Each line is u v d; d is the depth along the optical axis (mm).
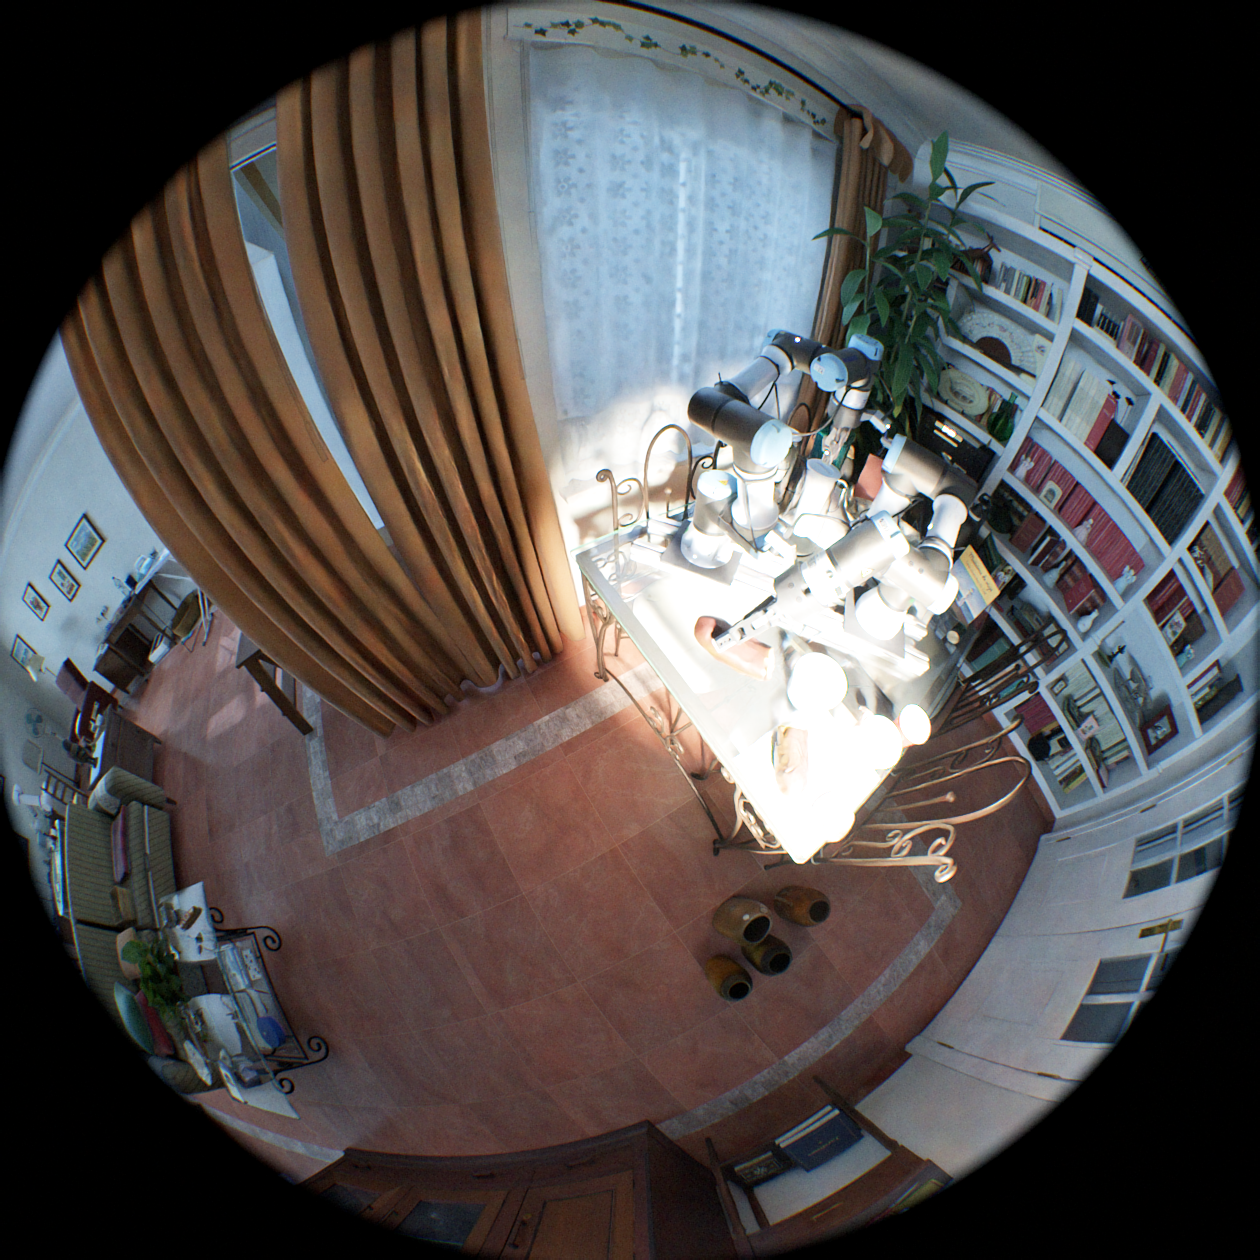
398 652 1133
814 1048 608
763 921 857
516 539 1026
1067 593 797
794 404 1313
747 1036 698
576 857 1145
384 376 487
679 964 906
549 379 825
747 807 1230
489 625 1197
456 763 1338
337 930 858
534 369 781
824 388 435
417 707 1287
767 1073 572
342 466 1798
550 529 1079
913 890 934
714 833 1183
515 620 1249
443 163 192
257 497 468
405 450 631
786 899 923
